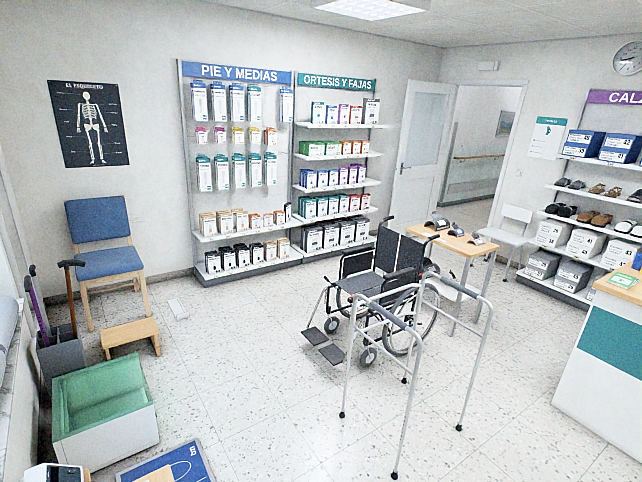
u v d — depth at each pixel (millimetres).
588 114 3442
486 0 2415
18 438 1509
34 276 1992
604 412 2102
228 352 2635
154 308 3096
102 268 2699
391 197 5010
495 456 1981
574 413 2242
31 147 2625
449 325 3121
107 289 2960
